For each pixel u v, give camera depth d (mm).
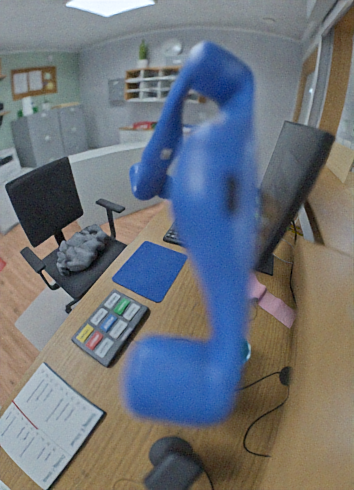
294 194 279
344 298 187
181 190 158
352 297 187
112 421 298
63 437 232
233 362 127
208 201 144
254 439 267
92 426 272
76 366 387
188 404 116
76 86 2247
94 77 2138
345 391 100
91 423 277
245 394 360
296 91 1394
